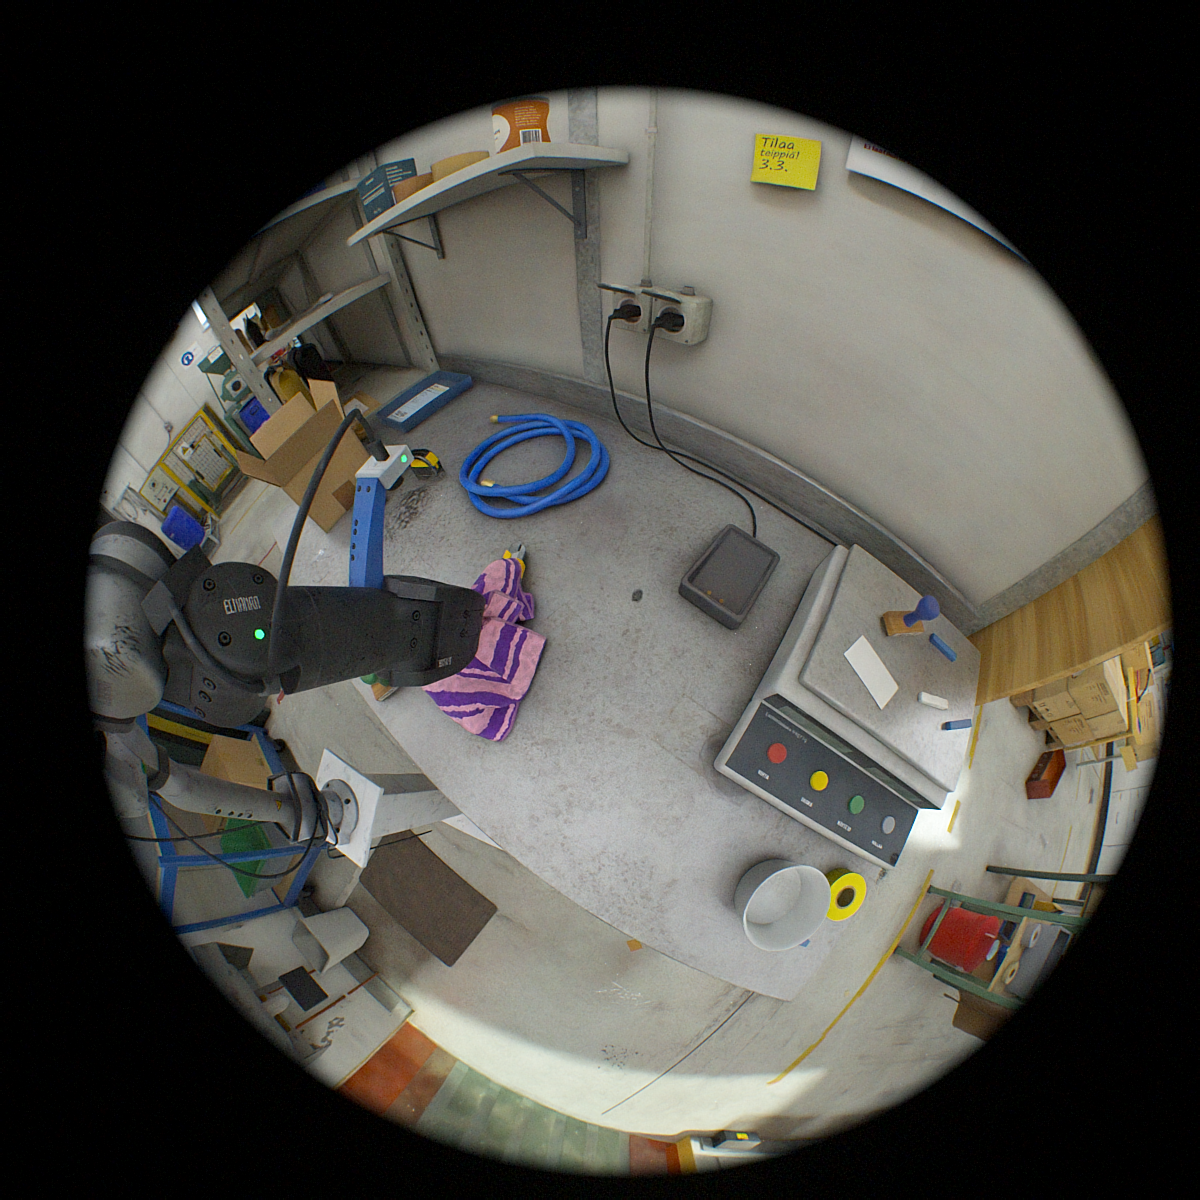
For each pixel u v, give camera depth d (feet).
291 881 2.200
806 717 1.025
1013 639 1.014
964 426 0.756
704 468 1.790
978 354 0.494
